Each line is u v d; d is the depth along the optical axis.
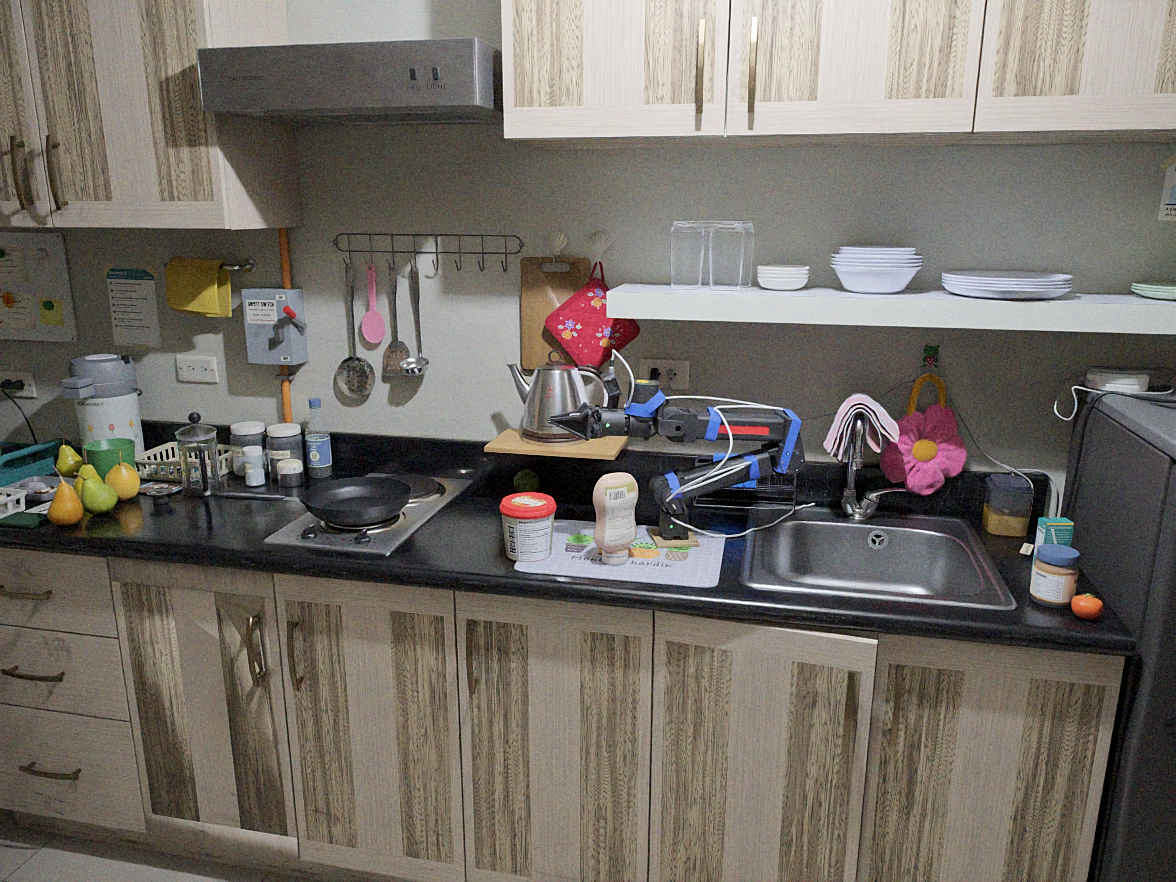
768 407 1.867
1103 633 1.475
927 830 1.647
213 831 2.036
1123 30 1.484
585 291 2.091
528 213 2.101
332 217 2.211
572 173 2.056
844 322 1.785
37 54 1.926
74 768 2.082
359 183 2.173
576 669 1.725
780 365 2.061
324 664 1.852
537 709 1.767
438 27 2.040
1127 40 1.486
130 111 1.911
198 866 2.129
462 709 1.805
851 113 1.605
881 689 1.599
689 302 1.842
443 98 1.699
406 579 1.725
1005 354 1.949
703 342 2.087
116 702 2.003
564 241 2.090
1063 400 1.946
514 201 2.101
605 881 1.833
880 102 1.590
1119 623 1.508
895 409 2.029
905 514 2.025
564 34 1.679
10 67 1.947
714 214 2.009
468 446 2.261
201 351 2.386
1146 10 1.470
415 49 1.687
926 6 1.538
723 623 1.618
